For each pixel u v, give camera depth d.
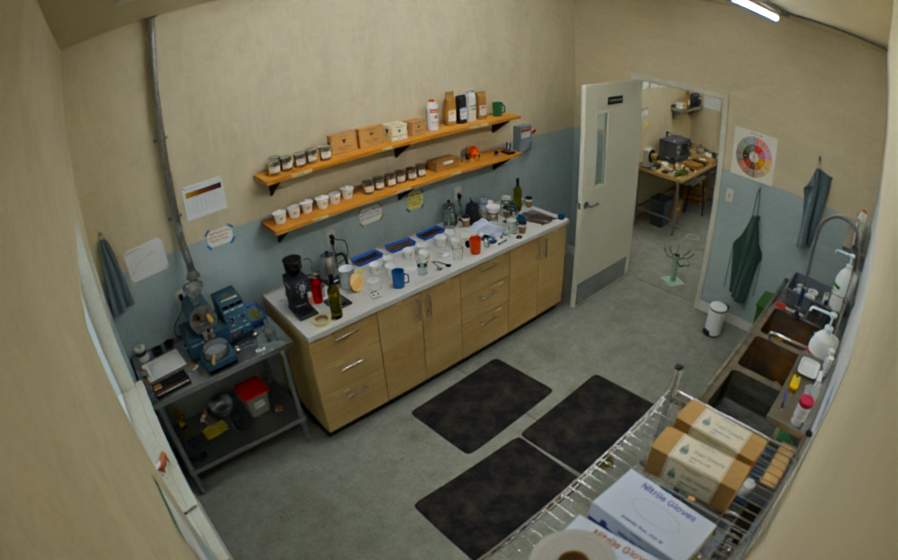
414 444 3.450
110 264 2.570
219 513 2.839
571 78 4.829
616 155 4.424
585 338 4.425
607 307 4.827
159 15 2.230
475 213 4.283
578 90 4.888
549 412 3.665
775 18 2.229
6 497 0.143
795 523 0.461
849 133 2.913
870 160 2.828
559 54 4.591
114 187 2.463
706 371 3.924
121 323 2.759
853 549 0.150
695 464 0.976
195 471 2.855
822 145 3.170
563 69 4.704
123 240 2.616
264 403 3.330
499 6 3.899
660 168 6.076
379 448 3.419
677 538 0.830
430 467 3.267
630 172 4.681
